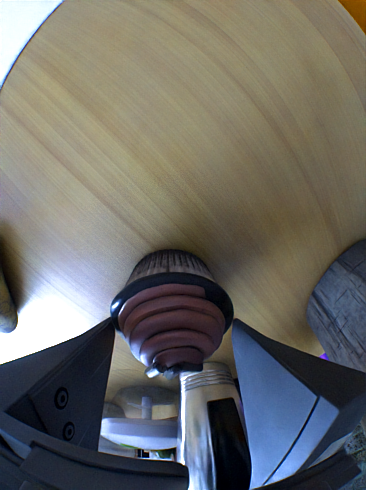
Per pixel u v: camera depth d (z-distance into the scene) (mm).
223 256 119
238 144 87
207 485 63
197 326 74
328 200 104
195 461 87
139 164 89
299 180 97
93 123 76
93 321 142
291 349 57
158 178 94
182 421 132
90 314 138
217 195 100
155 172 92
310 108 75
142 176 93
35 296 127
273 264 126
